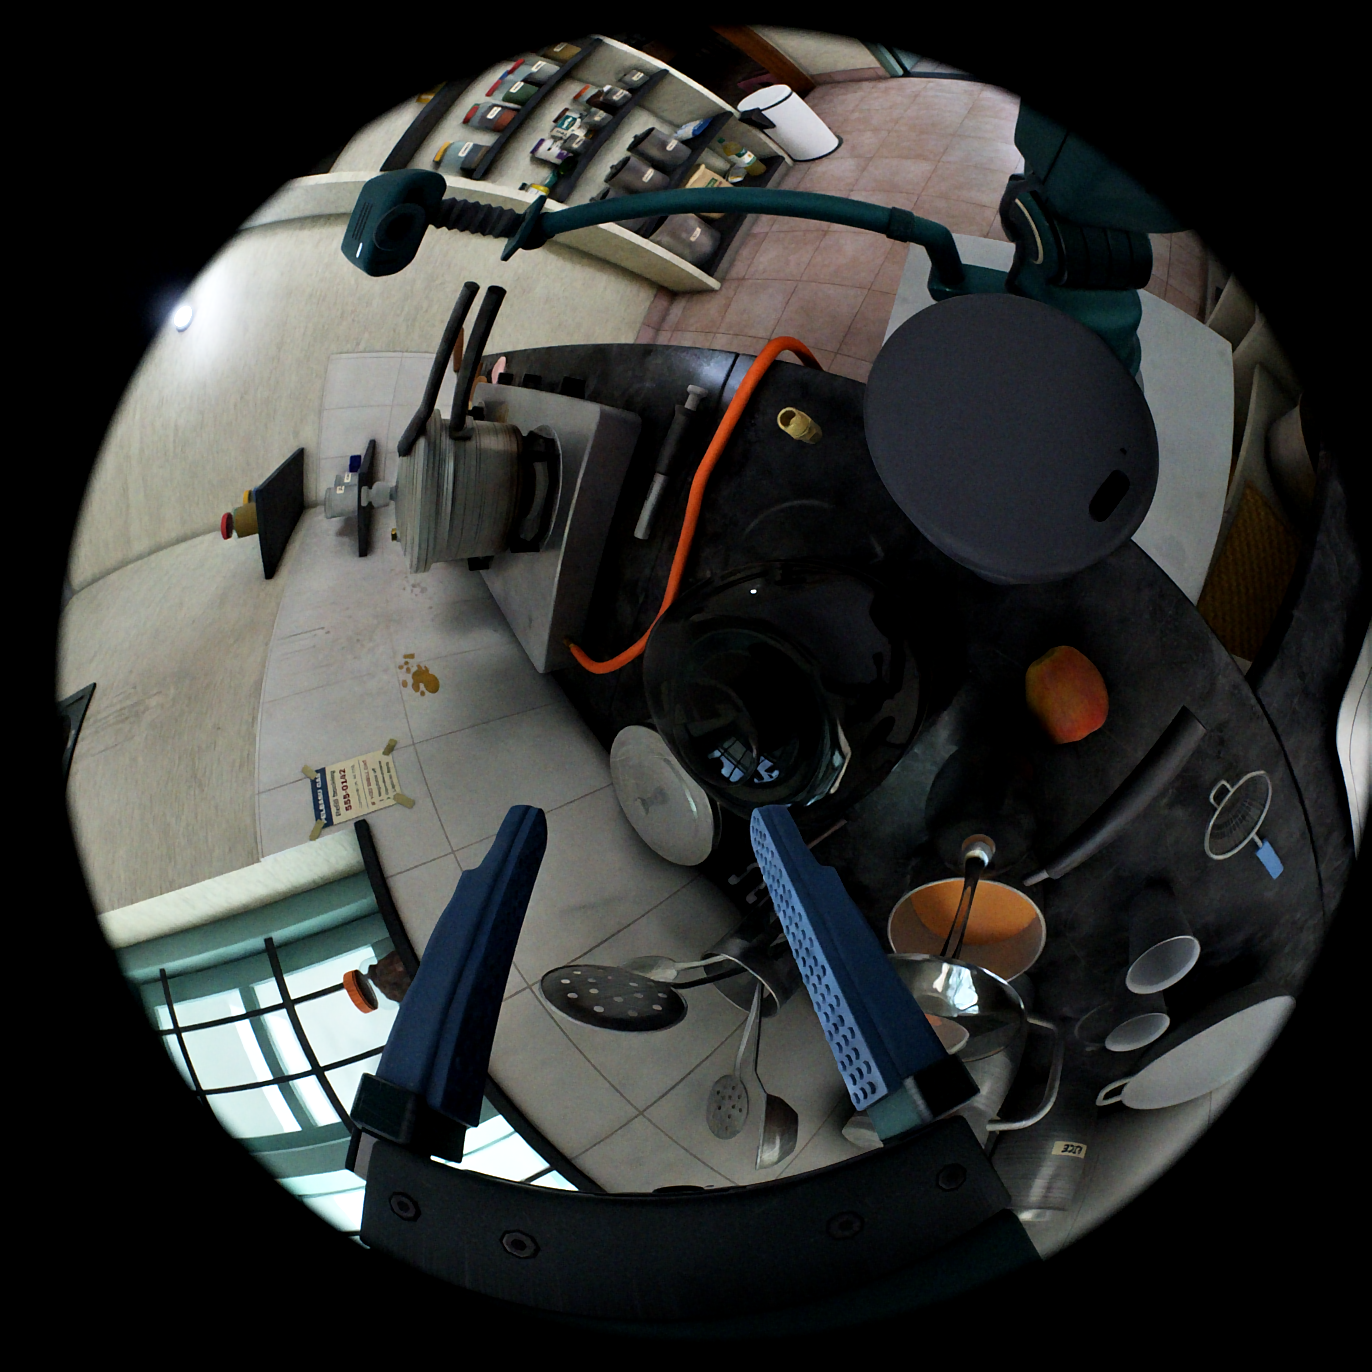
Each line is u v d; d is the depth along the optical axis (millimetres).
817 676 174
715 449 330
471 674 623
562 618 500
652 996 192
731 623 201
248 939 152
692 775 254
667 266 881
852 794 184
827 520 293
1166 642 131
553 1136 168
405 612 655
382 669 527
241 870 172
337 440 715
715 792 241
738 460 333
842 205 100
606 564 512
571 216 123
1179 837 123
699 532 387
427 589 743
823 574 172
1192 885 104
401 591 696
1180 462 108
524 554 507
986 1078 136
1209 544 110
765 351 262
